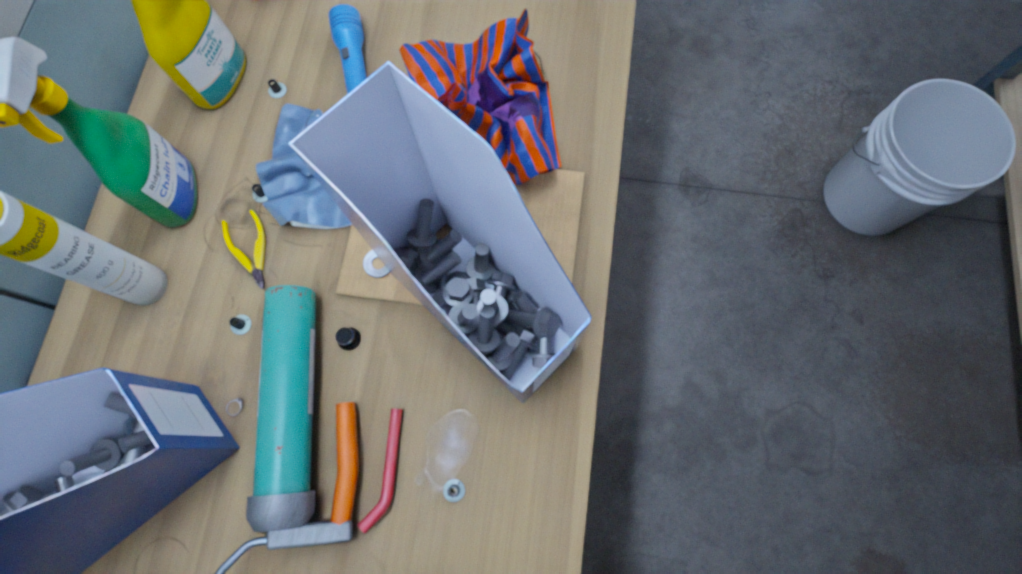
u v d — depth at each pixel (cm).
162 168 67.7
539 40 81.8
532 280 61.0
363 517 64.4
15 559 49.1
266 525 58.2
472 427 67.1
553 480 65.4
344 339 67.8
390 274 71.7
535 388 63.5
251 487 65.4
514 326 68.0
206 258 73.0
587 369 68.9
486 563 63.1
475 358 69.3
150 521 64.4
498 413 67.5
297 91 79.7
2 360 67.5
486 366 65.4
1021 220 144.8
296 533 60.1
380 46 81.7
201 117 78.7
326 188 45.7
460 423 67.2
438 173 57.0
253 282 72.1
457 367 69.0
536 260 53.5
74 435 59.0
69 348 69.9
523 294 64.7
